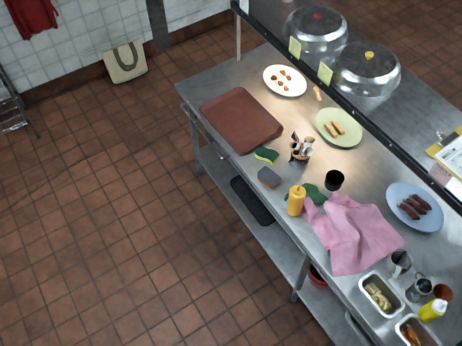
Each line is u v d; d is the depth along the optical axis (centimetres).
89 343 236.7
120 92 355.0
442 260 165.7
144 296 251.6
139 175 303.9
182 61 376.0
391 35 388.7
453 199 135.0
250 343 234.3
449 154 146.5
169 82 360.6
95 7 319.6
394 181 188.2
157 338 237.3
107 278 259.0
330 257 168.0
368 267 164.9
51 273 261.9
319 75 169.4
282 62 237.4
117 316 245.2
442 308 140.3
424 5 416.3
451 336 148.5
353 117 161.2
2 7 279.6
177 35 383.1
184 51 384.0
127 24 346.5
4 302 251.5
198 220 280.6
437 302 141.9
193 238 272.9
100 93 355.0
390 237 171.4
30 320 244.9
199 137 323.4
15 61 314.3
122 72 352.4
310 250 169.9
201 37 395.2
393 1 420.9
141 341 236.6
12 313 247.5
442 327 150.6
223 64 238.0
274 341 234.5
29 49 313.9
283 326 239.1
